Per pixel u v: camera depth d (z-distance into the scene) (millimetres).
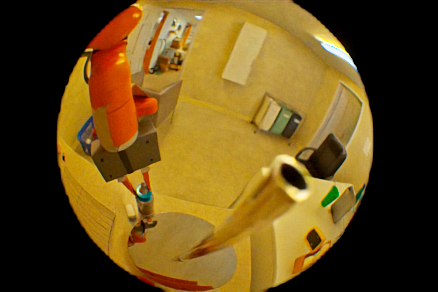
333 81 2125
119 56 133
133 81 1582
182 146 2016
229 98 3021
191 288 172
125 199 363
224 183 1763
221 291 187
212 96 3002
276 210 61
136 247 237
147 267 194
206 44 2357
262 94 2939
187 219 372
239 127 2952
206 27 2128
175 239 309
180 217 369
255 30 1924
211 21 2041
